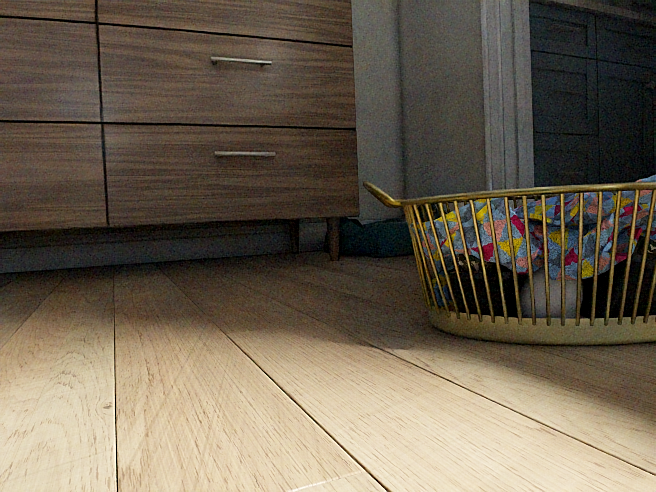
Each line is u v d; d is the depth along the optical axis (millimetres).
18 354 549
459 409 352
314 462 285
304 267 1364
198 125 1308
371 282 1017
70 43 1163
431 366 453
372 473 270
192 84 1278
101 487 264
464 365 451
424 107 1938
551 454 280
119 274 1377
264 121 1357
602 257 471
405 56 2035
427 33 1886
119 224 1224
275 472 275
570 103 1754
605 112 1818
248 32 1329
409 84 2023
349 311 726
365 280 1051
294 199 1400
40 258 1578
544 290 512
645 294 485
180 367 481
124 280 1227
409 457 286
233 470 279
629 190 436
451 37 1758
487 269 535
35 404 392
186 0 1263
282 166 1383
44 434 334
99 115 1195
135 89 1225
